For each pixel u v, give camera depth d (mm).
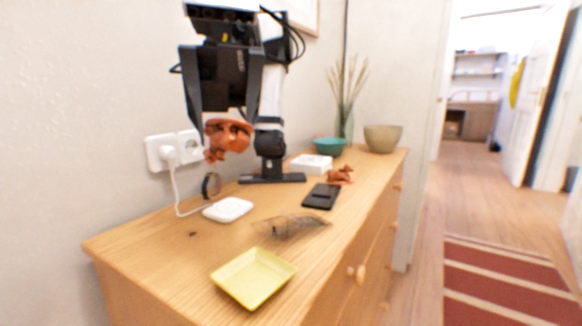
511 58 4948
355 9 1333
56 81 400
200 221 500
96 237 449
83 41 422
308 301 304
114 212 501
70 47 409
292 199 598
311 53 1120
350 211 533
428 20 1181
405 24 1233
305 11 999
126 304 421
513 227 2071
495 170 3559
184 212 540
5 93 355
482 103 5255
